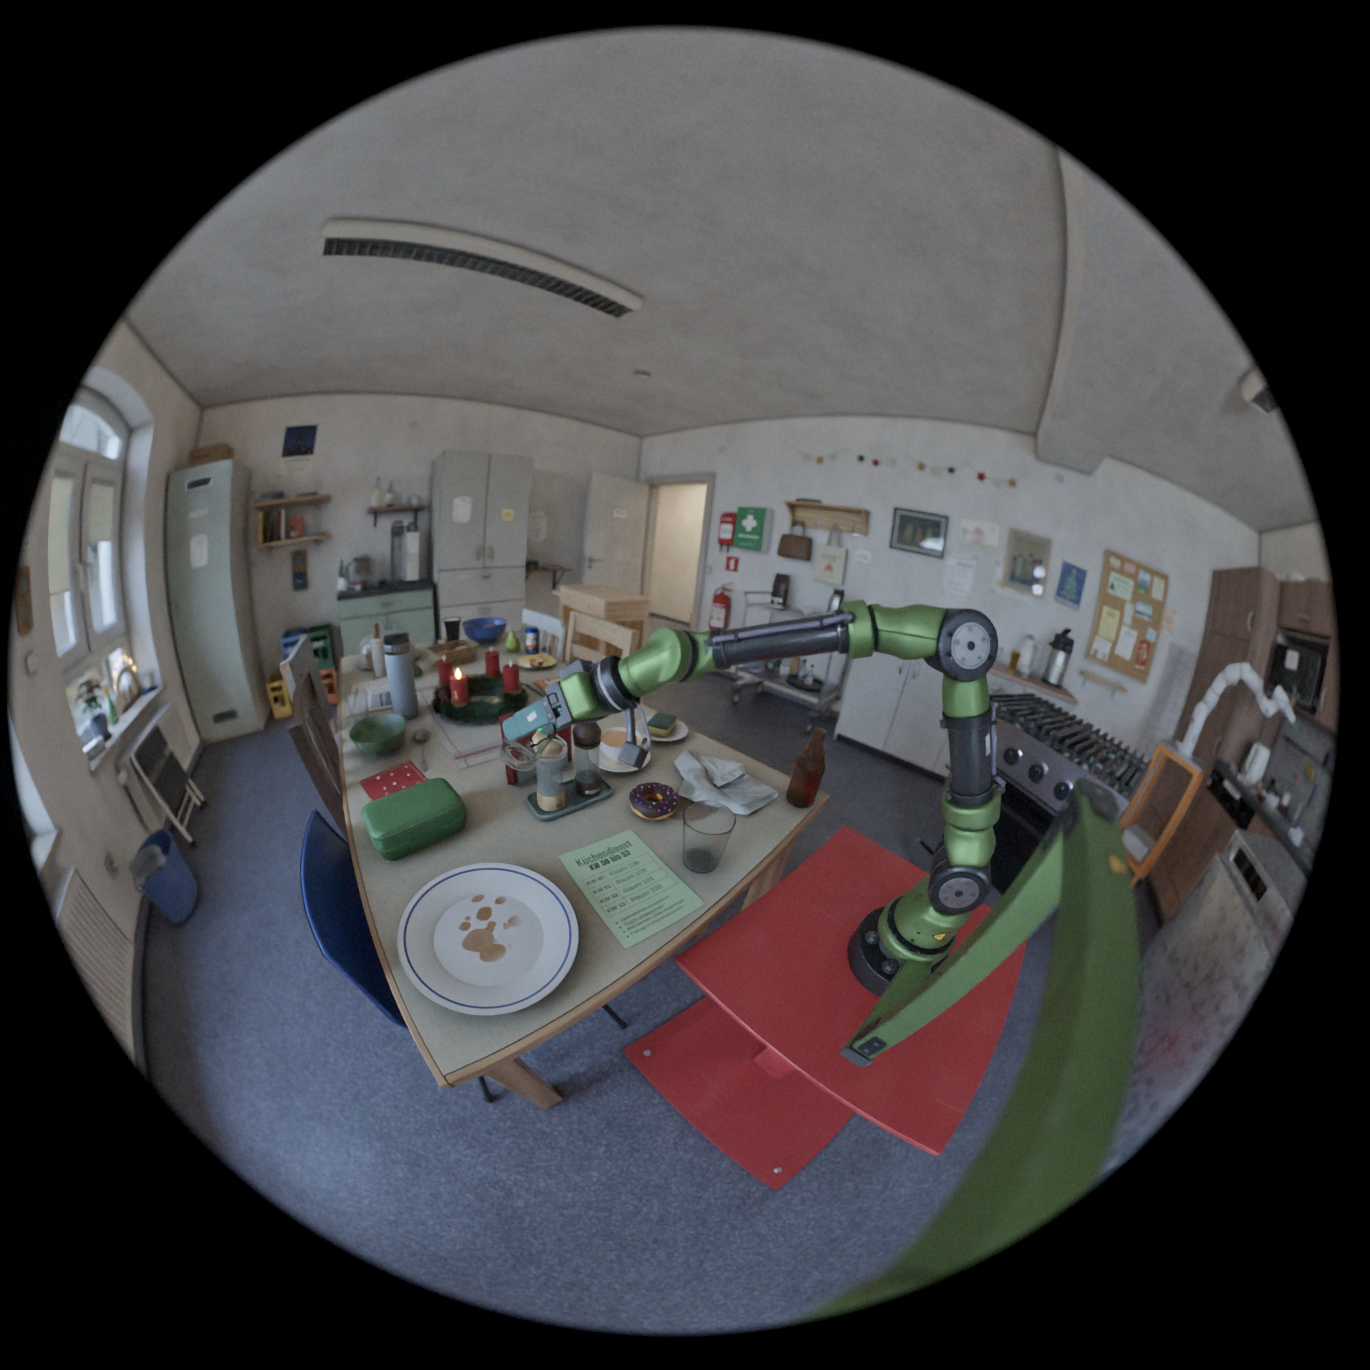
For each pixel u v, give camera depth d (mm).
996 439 1652
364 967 331
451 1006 274
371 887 412
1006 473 1690
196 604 1066
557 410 2997
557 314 1343
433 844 538
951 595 2229
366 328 978
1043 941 846
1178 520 730
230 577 1247
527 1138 385
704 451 3423
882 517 2456
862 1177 247
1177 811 634
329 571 2161
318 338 845
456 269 777
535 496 3342
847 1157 327
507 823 630
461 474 2387
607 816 693
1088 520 1334
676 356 1889
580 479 3624
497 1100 472
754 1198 251
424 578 2834
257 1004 346
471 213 454
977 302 636
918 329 1018
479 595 2881
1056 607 1670
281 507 1649
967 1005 313
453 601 2726
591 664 450
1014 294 467
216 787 1047
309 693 698
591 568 3766
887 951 402
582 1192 257
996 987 324
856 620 331
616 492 3664
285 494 1635
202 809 864
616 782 802
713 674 3867
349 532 2187
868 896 570
